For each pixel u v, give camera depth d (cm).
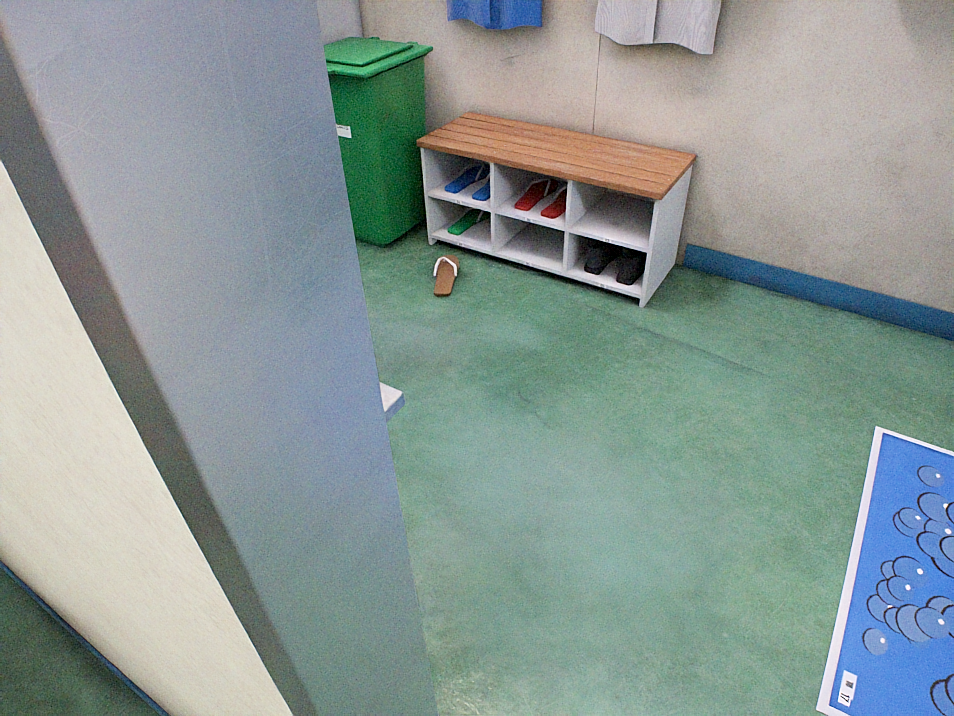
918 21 166.7
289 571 27.5
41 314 22.9
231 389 21.2
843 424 180.7
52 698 127.0
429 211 256.8
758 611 138.3
